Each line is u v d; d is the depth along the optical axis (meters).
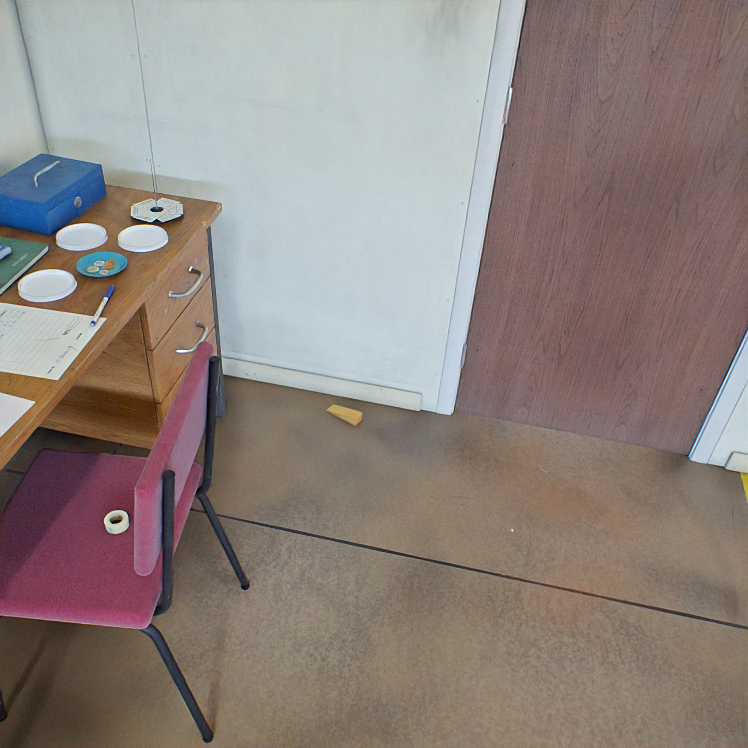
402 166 2.002
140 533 1.181
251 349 2.512
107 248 1.763
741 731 1.710
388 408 2.514
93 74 2.025
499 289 2.189
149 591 1.378
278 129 2.011
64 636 1.782
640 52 1.727
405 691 1.732
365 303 2.300
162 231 1.833
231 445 2.326
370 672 1.763
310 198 2.118
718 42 1.681
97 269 1.677
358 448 2.353
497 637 1.859
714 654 1.862
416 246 2.141
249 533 2.061
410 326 2.318
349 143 1.993
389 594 1.936
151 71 1.986
